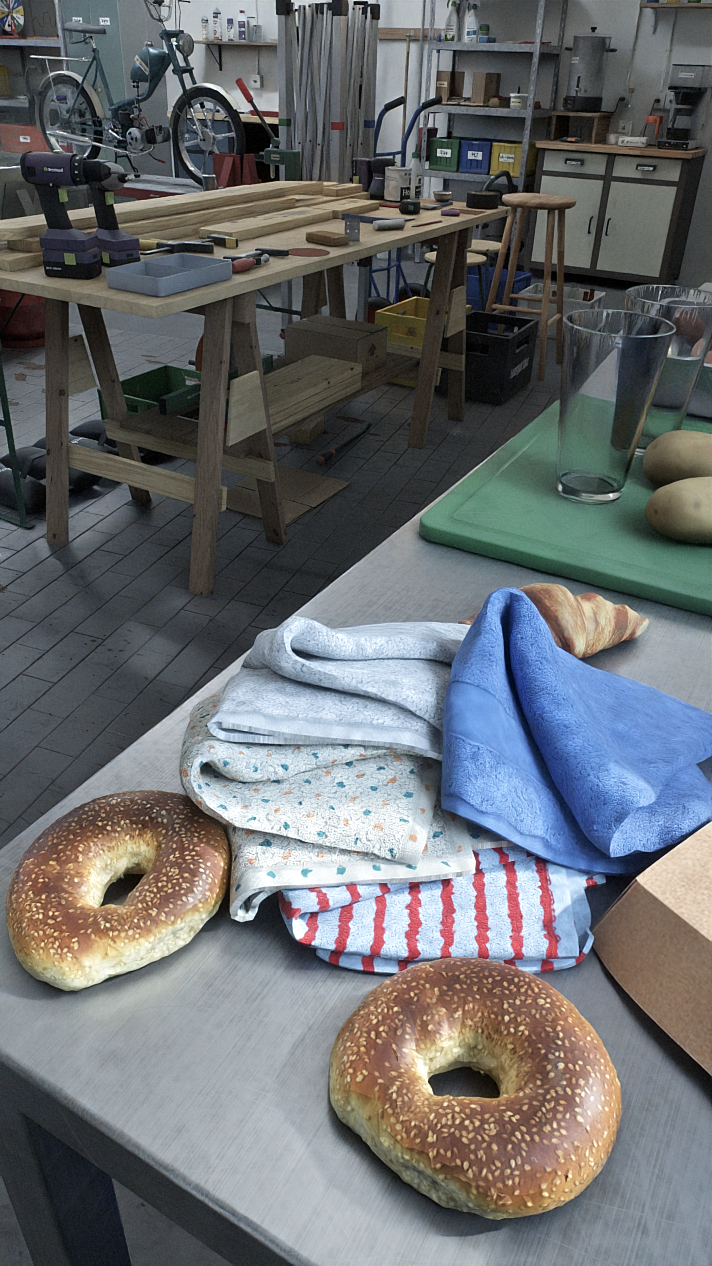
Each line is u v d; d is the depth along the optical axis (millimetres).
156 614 2316
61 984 367
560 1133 301
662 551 704
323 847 406
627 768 426
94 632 2235
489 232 6204
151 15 5134
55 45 7203
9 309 4244
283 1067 348
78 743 1872
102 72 5557
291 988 378
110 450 3046
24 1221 488
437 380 3290
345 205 3030
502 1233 301
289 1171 316
